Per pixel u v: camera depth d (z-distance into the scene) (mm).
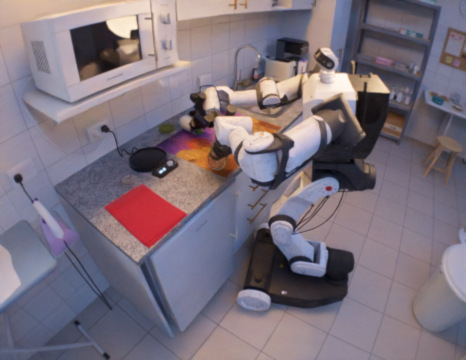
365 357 1239
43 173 996
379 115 826
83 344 1191
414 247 1857
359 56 2923
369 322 1415
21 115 830
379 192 2394
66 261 1243
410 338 1288
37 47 638
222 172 1155
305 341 1355
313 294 1435
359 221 2105
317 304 1462
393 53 2895
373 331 1363
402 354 1216
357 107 833
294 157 640
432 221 2070
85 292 1429
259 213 1663
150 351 1292
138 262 798
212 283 1456
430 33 2479
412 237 1940
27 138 883
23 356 1087
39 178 985
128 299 1458
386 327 1373
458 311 1063
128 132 1340
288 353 1302
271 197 1915
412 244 1883
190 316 1368
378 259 1794
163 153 1241
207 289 1426
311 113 866
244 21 1801
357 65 3264
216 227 1215
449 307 1104
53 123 929
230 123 868
